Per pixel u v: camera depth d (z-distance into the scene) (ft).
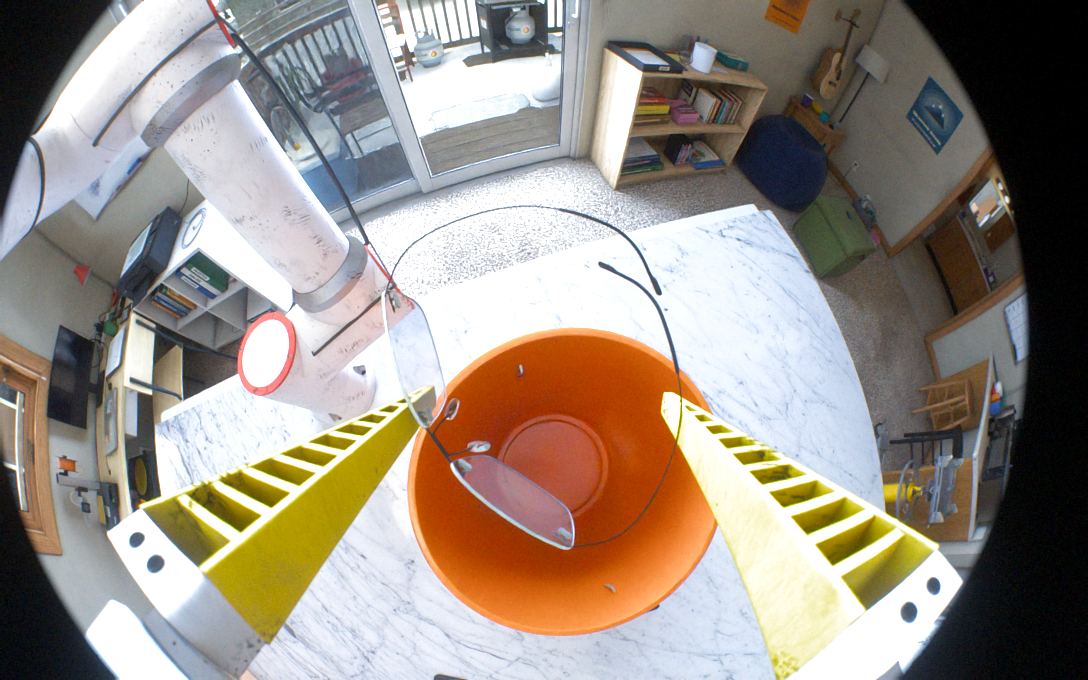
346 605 1.314
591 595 0.742
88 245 2.094
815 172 4.201
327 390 1.396
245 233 0.765
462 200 5.846
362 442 0.256
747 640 1.004
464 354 1.808
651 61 3.401
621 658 1.121
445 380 1.764
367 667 1.137
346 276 1.094
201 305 3.856
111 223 2.318
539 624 0.610
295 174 0.810
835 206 3.914
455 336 1.848
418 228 5.688
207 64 0.329
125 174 1.952
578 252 1.996
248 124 0.565
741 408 1.576
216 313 4.242
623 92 3.911
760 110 5.149
